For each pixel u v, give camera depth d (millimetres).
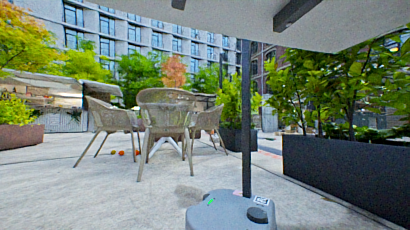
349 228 792
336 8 308
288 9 283
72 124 7081
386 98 980
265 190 1134
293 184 1262
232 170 1585
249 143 701
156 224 758
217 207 610
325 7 303
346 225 811
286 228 748
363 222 851
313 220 822
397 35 995
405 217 844
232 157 2178
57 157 2248
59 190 1181
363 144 956
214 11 303
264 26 348
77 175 1476
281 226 759
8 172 1688
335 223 816
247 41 724
